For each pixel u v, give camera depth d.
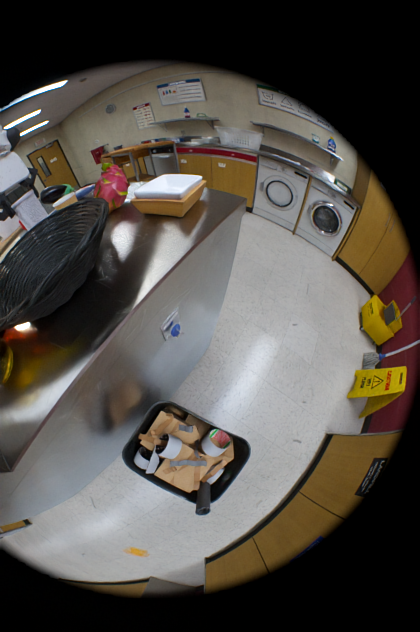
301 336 0.921
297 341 0.917
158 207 0.217
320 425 0.620
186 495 0.365
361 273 0.771
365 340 0.675
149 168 1.822
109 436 0.376
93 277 0.202
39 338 0.181
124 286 0.183
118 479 0.778
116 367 0.203
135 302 0.171
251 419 0.804
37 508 0.273
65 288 0.155
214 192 0.260
